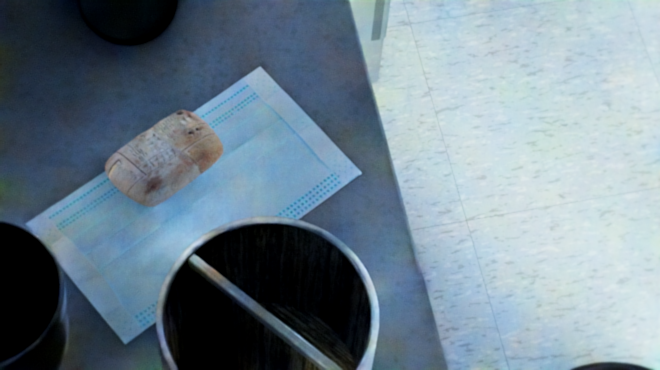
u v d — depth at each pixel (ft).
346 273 2.574
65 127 3.017
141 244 2.889
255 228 2.563
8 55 3.094
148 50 3.114
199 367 2.765
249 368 2.717
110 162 2.926
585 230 6.292
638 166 6.452
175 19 3.154
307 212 2.945
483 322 6.071
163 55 3.109
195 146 2.931
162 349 2.428
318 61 3.118
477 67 6.663
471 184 6.376
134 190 2.888
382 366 2.798
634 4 6.864
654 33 6.791
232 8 3.173
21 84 3.061
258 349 2.606
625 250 6.255
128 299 2.838
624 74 6.677
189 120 2.974
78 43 3.115
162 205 2.931
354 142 3.028
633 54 6.731
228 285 2.498
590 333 6.067
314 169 2.990
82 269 2.858
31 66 3.083
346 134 3.036
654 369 5.964
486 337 6.040
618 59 6.715
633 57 6.723
